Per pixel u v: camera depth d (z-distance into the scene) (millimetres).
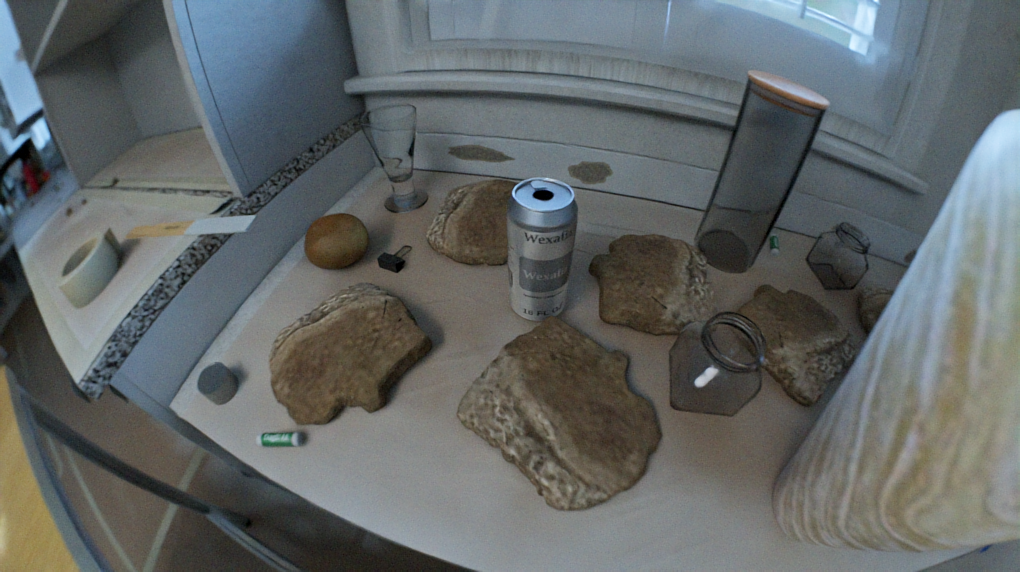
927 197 375
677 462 289
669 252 441
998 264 51
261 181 427
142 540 656
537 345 342
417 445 309
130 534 651
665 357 370
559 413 293
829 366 307
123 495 750
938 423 75
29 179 816
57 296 280
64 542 92
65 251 365
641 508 263
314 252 426
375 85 525
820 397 299
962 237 74
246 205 412
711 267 467
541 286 355
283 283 459
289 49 399
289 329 364
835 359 313
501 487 283
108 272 294
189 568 651
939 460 70
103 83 582
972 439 54
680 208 568
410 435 316
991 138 53
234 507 845
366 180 649
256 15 321
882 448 110
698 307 375
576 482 257
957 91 226
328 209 586
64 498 149
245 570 706
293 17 380
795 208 501
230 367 360
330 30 459
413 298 437
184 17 227
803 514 183
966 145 267
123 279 299
